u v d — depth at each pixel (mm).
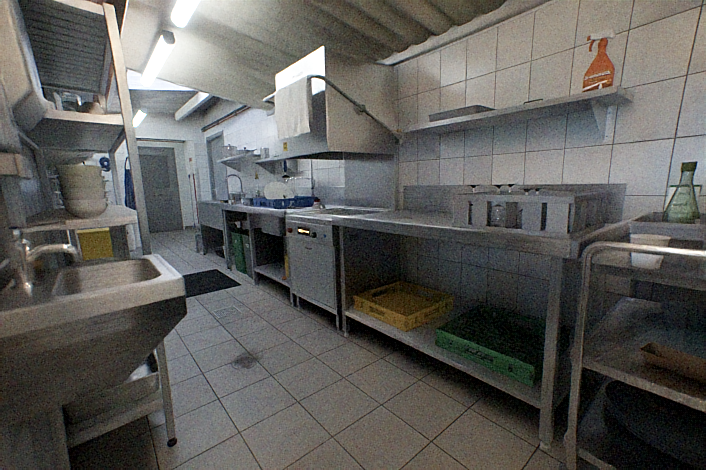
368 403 1582
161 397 1347
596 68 1417
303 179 3779
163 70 3196
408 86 2432
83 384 734
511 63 1847
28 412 691
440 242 2396
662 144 1424
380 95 2317
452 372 1816
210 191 6720
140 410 1272
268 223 3266
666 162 1422
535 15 1728
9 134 632
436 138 2263
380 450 1304
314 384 1745
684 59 1354
